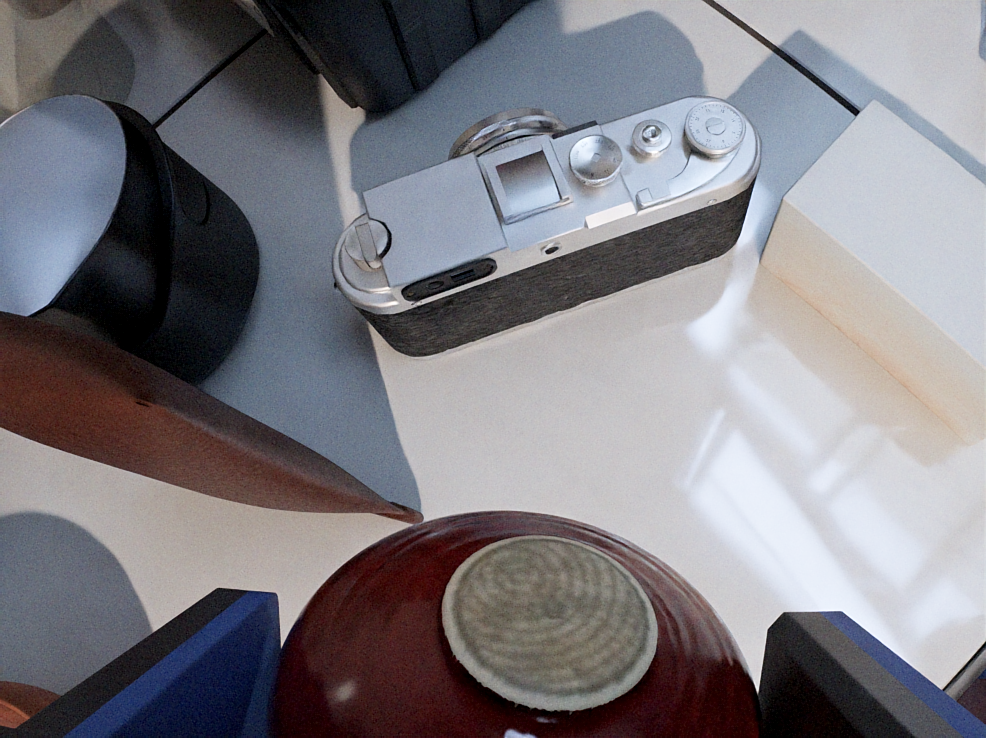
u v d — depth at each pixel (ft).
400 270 0.778
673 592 0.298
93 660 0.965
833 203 0.792
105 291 0.755
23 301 0.986
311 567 0.953
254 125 1.127
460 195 0.789
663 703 0.250
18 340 0.435
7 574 1.014
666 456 0.923
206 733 0.237
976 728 0.184
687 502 0.906
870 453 0.885
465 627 0.247
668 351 0.953
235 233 0.958
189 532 0.988
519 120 0.873
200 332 0.911
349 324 1.024
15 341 0.434
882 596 0.844
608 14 1.085
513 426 0.959
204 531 0.985
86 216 1.060
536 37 1.092
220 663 0.251
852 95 1.000
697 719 0.255
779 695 0.278
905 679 0.224
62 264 1.069
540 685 0.234
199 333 0.910
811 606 0.855
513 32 1.100
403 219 0.792
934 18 1.011
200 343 0.922
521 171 0.788
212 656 0.245
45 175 0.940
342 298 1.035
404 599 0.274
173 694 0.214
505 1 1.051
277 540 0.968
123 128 0.759
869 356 0.913
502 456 0.952
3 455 1.061
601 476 0.928
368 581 0.292
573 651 0.244
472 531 0.309
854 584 0.852
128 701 0.196
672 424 0.931
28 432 0.472
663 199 0.777
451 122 1.076
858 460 0.886
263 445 0.583
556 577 0.266
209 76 1.170
